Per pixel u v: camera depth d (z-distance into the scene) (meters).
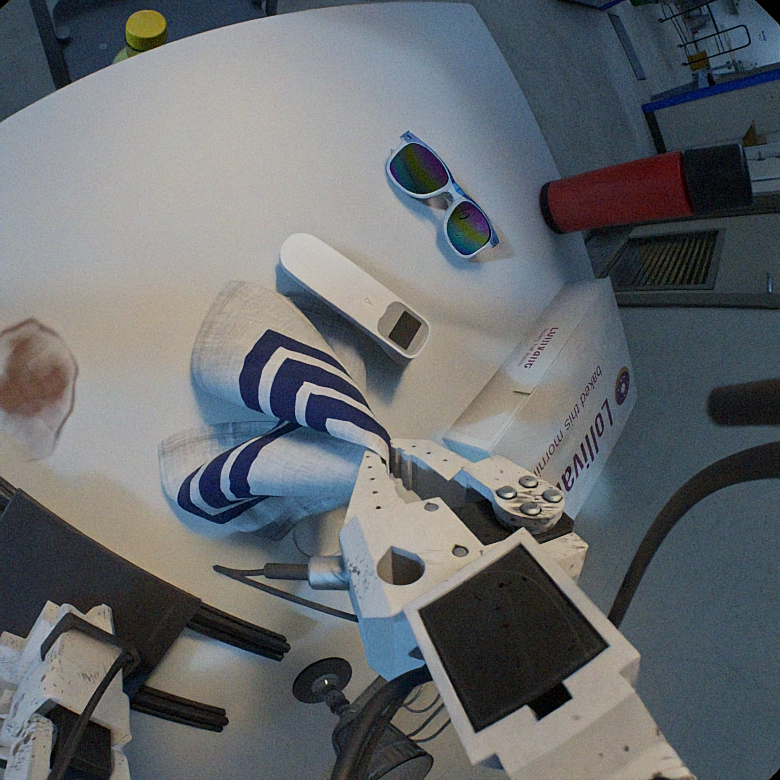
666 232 1.395
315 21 0.245
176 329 0.239
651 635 0.360
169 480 0.238
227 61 0.217
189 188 0.227
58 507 0.202
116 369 0.219
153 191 0.213
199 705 0.263
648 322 0.881
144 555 0.240
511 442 0.345
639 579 0.065
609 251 1.551
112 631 0.193
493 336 0.411
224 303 0.244
